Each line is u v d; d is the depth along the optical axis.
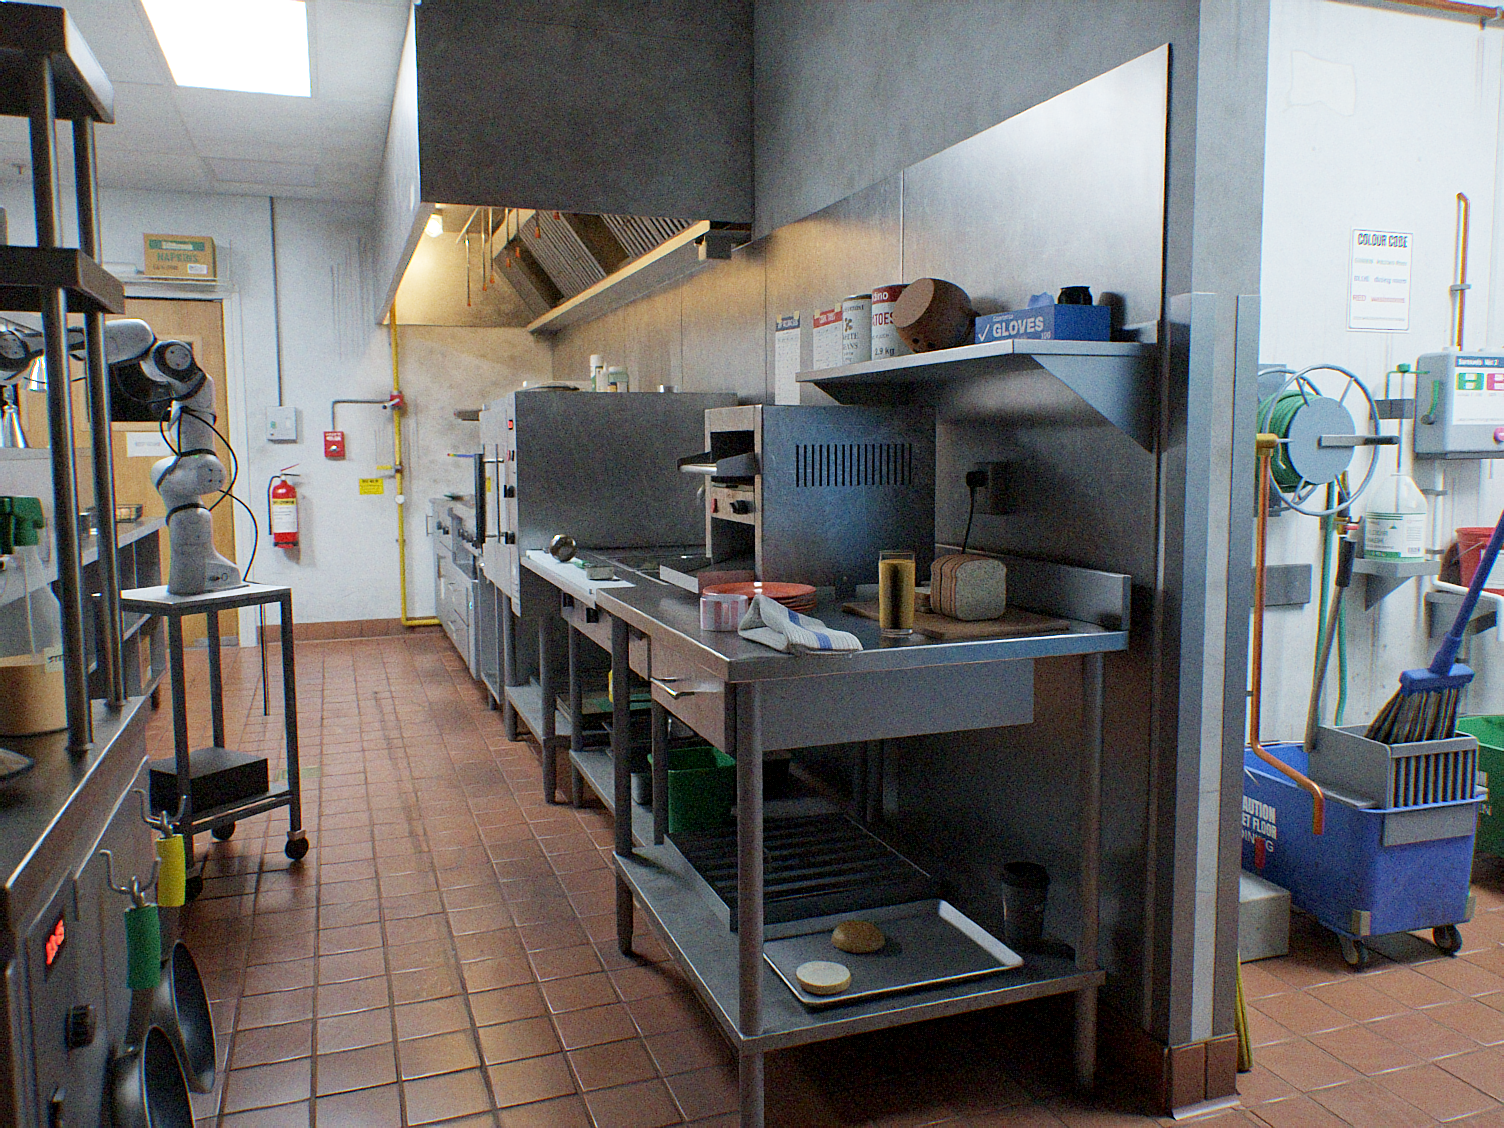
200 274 6.581
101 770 1.267
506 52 3.634
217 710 3.577
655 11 3.782
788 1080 2.244
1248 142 1.998
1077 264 2.274
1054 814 2.419
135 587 4.775
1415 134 3.386
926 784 2.944
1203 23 1.945
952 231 2.719
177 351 3.153
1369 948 2.810
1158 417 2.070
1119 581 2.089
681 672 2.142
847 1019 1.983
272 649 7.001
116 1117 1.213
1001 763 2.606
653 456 3.967
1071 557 2.329
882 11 3.021
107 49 4.340
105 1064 1.247
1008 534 2.543
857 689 1.990
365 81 4.737
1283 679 3.396
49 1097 0.998
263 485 7.055
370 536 7.295
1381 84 3.326
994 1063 2.302
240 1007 2.550
